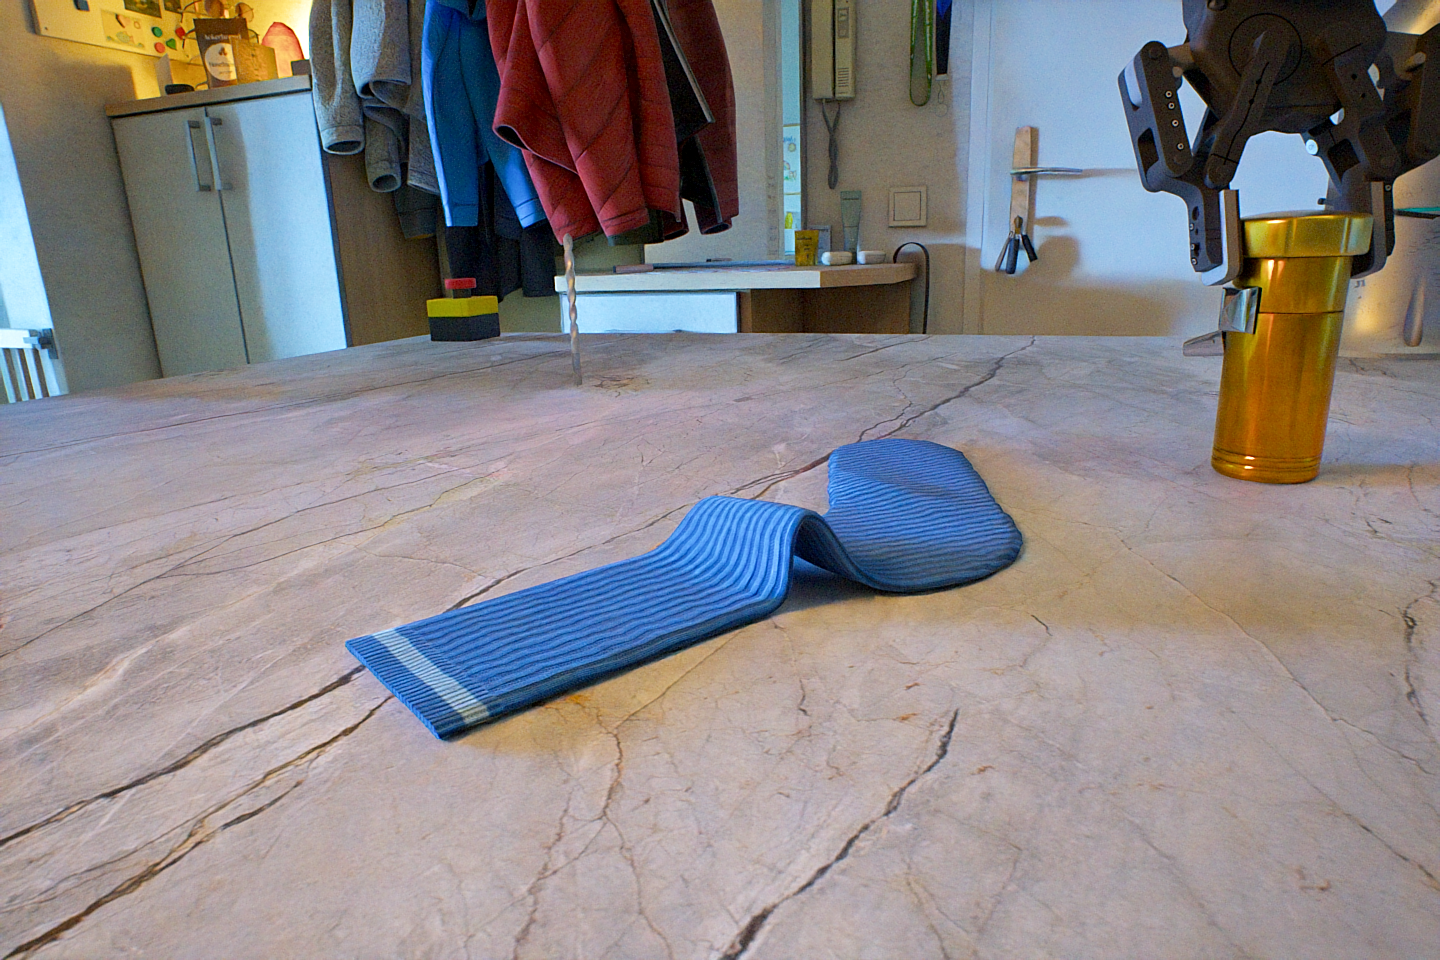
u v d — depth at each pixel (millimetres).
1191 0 400
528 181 1911
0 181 2090
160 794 198
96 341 2249
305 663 261
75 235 2183
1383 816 175
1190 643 252
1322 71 386
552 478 461
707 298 1723
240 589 321
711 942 151
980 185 1808
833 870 167
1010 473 438
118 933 158
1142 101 394
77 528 405
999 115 1746
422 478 471
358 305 2136
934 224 1868
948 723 216
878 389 692
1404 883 157
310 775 204
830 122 1896
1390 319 758
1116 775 192
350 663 260
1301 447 396
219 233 2184
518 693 230
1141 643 253
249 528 395
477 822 185
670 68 1960
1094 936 148
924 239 1884
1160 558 318
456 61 1912
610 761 206
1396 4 734
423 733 220
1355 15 385
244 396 783
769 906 158
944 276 1887
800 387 714
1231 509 369
